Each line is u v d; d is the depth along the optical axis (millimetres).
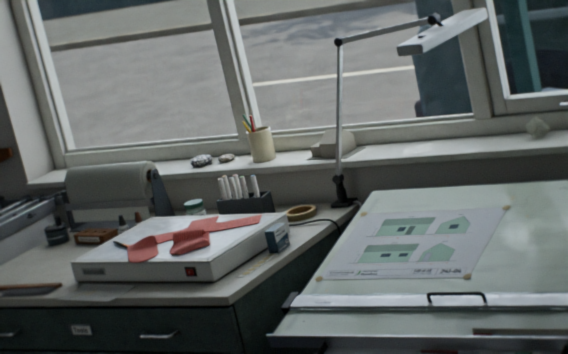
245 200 3884
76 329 3598
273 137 4151
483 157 3630
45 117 4597
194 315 3375
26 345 3719
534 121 3621
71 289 3647
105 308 3530
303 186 3980
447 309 3149
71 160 4600
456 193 3595
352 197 3906
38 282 3782
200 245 3528
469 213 3482
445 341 3042
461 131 3821
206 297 3334
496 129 3764
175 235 3601
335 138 3909
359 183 3879
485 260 3271
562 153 3534
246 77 4165
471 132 3806
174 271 3484
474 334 3015
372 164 3813
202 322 3369
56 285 3681
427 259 3362
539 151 3543
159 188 4091
